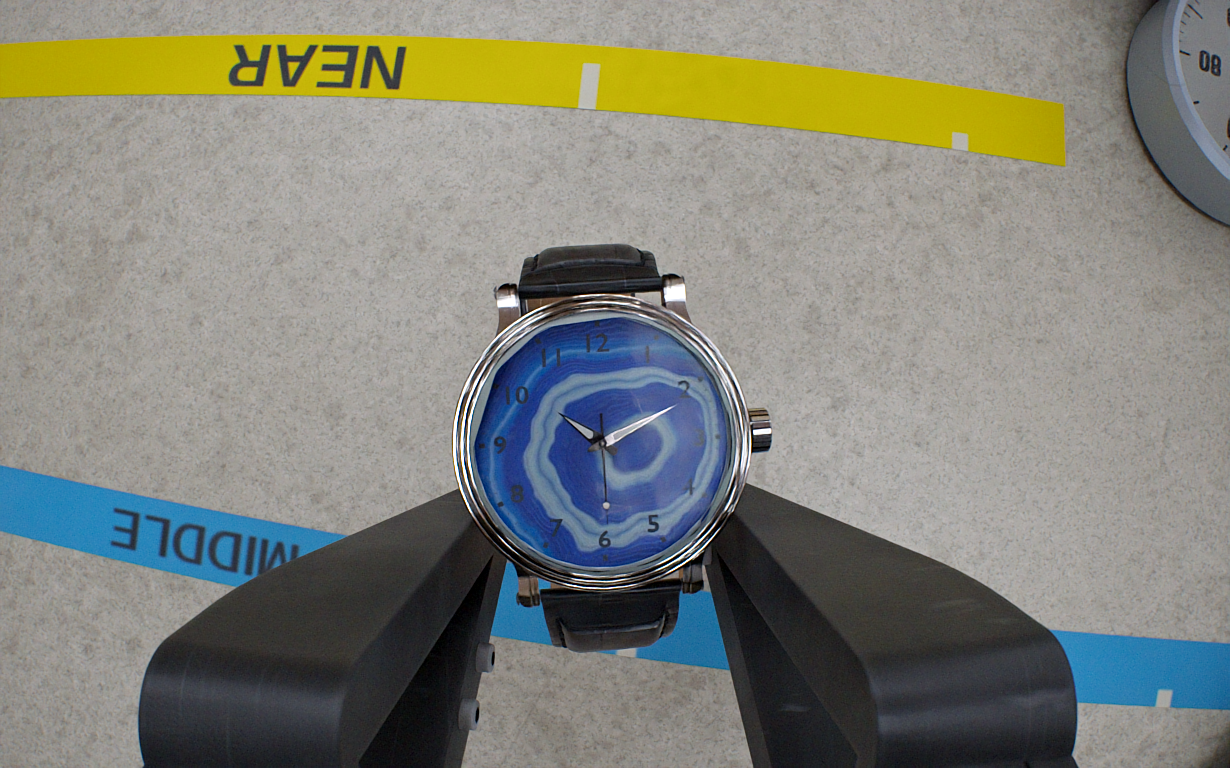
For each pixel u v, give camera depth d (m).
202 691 0.069
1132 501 0.208
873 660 0.071
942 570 0.090
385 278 0.220
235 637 0.075
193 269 0.223
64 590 0.217
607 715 0.209
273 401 0.219
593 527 0.116
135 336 0.222
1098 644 0.205
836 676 0.077
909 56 0.220
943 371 0.213
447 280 0.220
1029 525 0.209
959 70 0.219
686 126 0.221
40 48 0.231
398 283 0.220
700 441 0.117
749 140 0.220
